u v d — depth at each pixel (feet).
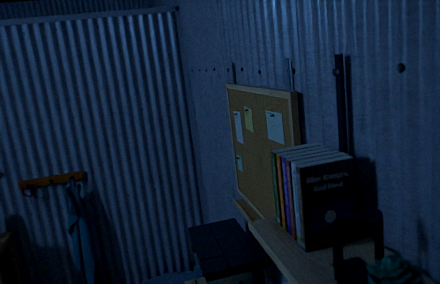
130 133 9.954
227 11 5.585
